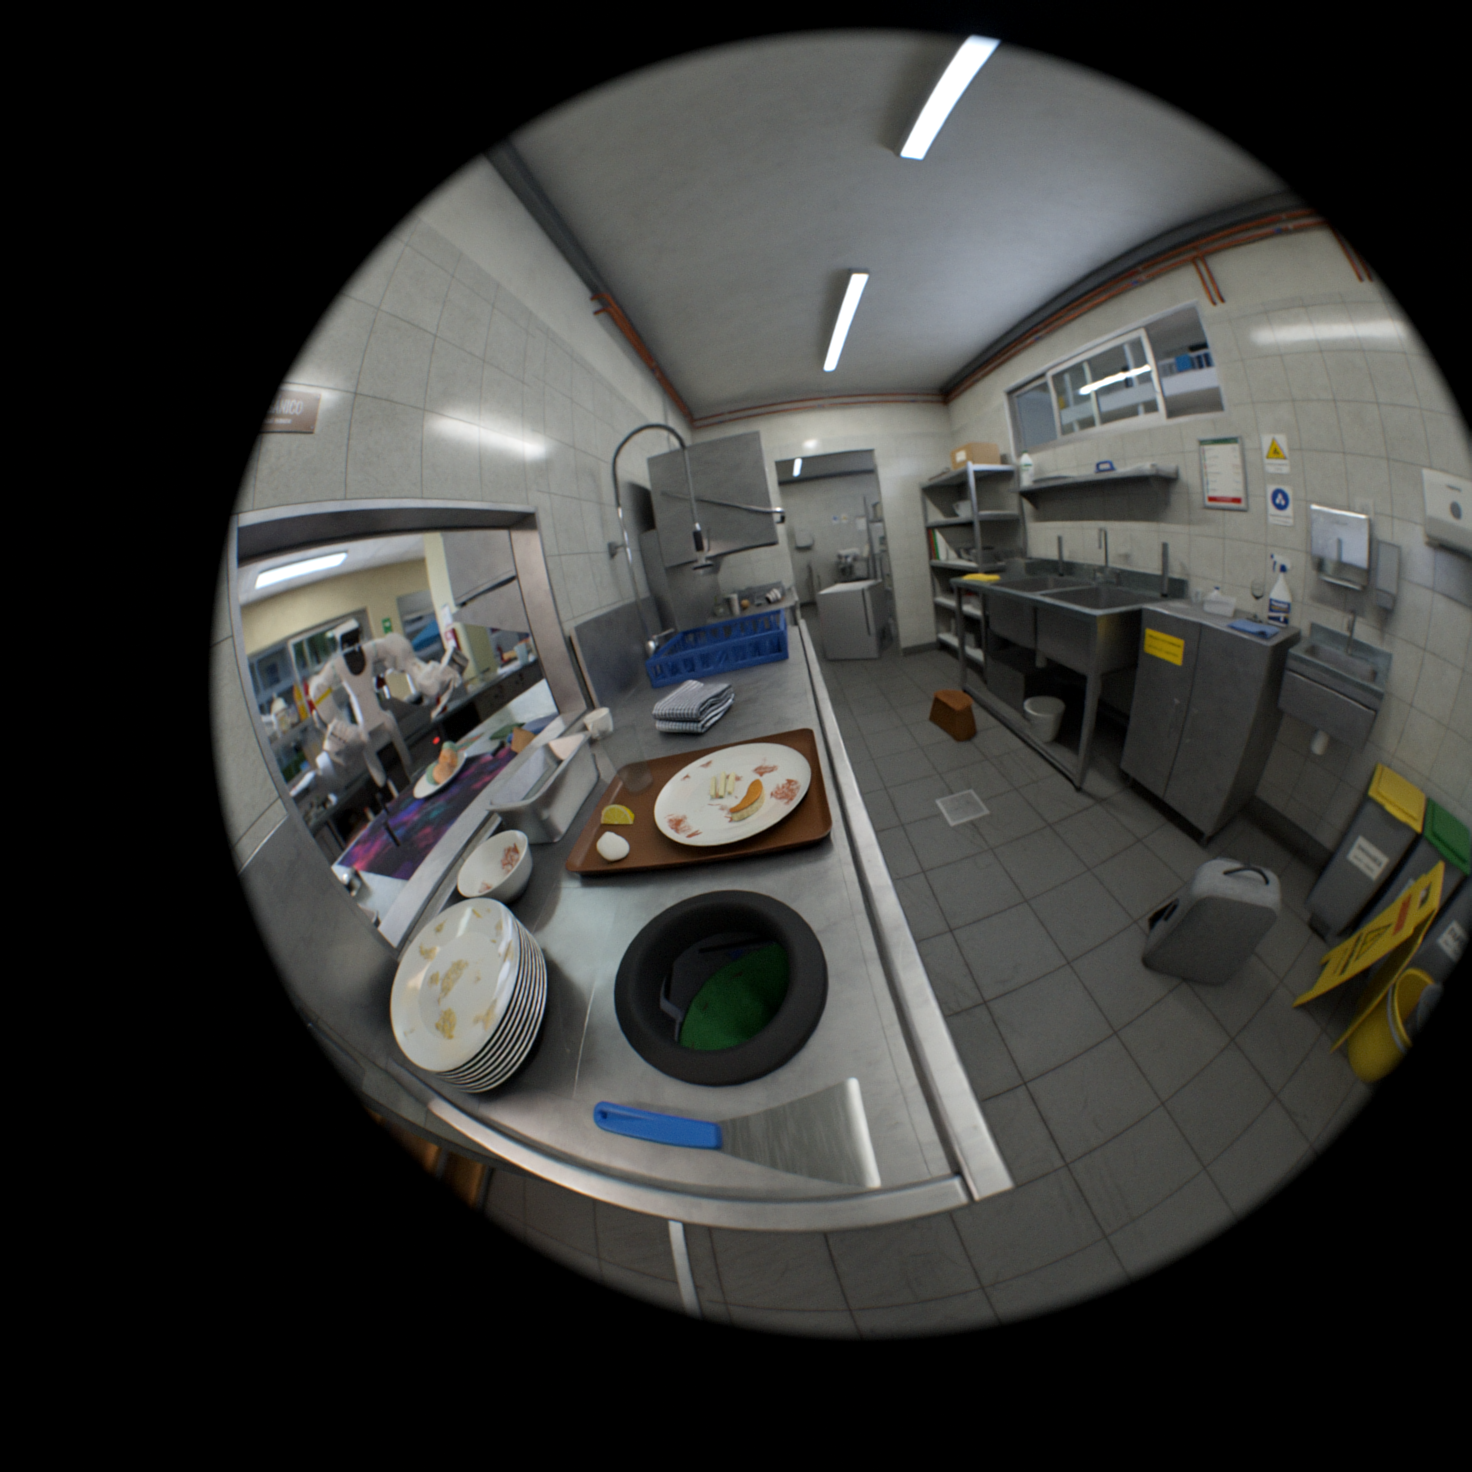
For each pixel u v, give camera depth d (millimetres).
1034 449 2209
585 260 485
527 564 731
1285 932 527
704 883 396
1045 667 2309
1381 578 328
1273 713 847
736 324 1442
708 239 683
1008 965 916
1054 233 674
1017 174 359
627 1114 113
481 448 427
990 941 1017
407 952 124
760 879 400
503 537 749
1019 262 966
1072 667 1562
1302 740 801
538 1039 158
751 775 598
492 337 311
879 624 3912
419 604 2400
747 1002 504
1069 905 1061
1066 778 1711
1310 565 661
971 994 851
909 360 2301
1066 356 1479
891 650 4113
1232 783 890
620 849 433
